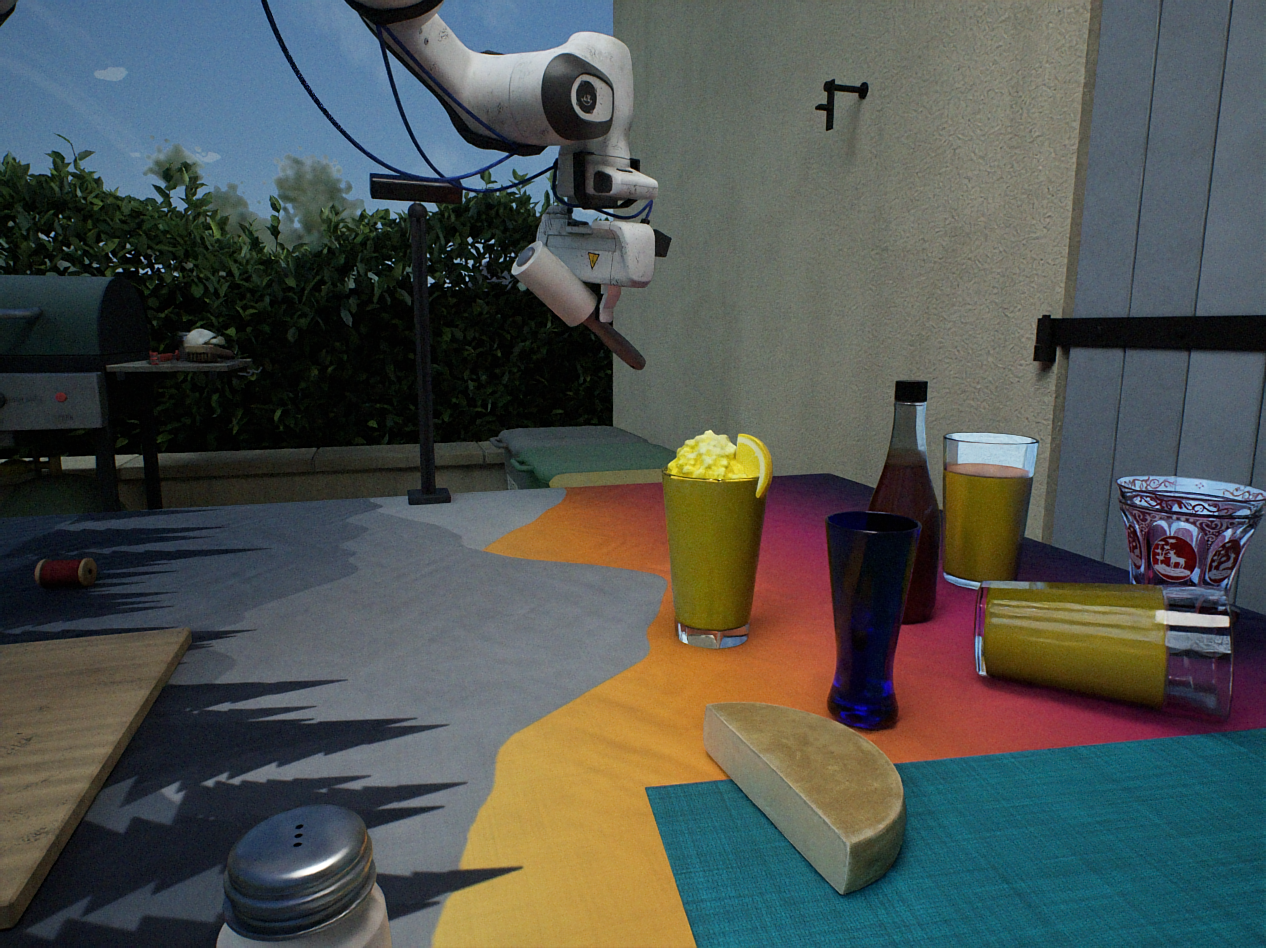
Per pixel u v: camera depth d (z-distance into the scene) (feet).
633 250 3.016
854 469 5.080
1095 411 3.341
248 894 0.691
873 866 1.182
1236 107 2.739
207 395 9.324
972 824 1.346
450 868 1.236
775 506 3.791
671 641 2.141
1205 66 2.836
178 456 8.526
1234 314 2.777
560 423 10.899
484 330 10.420
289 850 0.722
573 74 2.746
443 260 9.685
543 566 2.813
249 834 0.746
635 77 8.939
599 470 6.357
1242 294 2.748
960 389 4.109
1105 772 1.507
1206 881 1.209
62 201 8.716
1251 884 1.203
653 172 8.504
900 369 4.580
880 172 4.677
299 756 1.557
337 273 9.841
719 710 1.534
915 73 4.336
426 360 3.754
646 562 2.867
